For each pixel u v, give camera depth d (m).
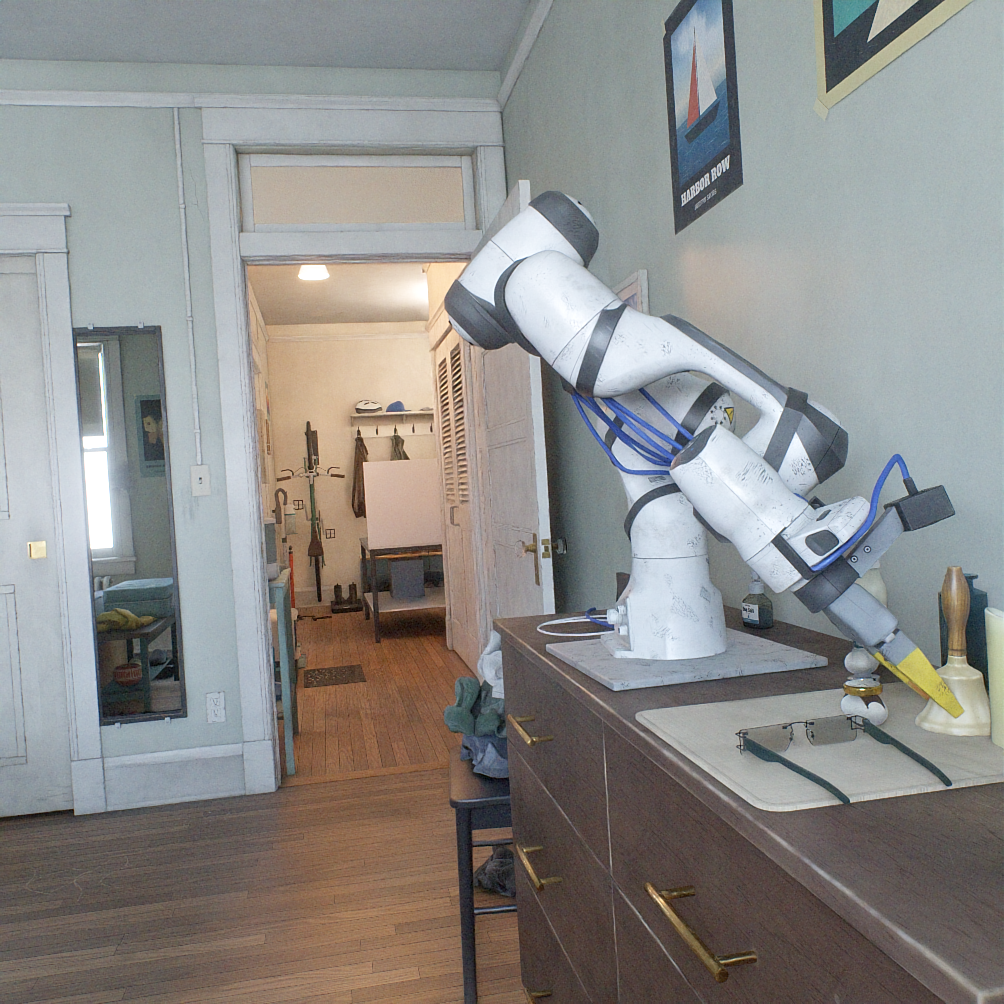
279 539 9.023
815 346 1.497
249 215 3.575
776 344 1.623
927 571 1.253
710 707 1.053
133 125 3.438
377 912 2.481
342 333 9.120
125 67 3.431
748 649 1.331
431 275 6.174
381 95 3.609
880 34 1.276
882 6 1.268
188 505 3.487
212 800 3.476
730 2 1.710
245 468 3.506
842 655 1.309
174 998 2.115
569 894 1.399
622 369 1.029
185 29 3.216
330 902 2.558
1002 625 0.835
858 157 1.349
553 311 1.032
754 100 1.646
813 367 1.507
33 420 3.396
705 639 1.299
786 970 0.712
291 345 9.028
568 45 2.745
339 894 2.605
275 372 9.001
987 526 1.134
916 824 0.696
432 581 9.277
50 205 3.345
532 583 2.963
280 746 4.158
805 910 0.676
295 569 9.054
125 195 3.435
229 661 3.520
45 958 2.338
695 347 1.024
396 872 2.730
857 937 0.609
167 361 3.468
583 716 1.254
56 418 3.378
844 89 1.368
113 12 3.076
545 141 3.073
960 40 1.127
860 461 1.393
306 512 8.740
